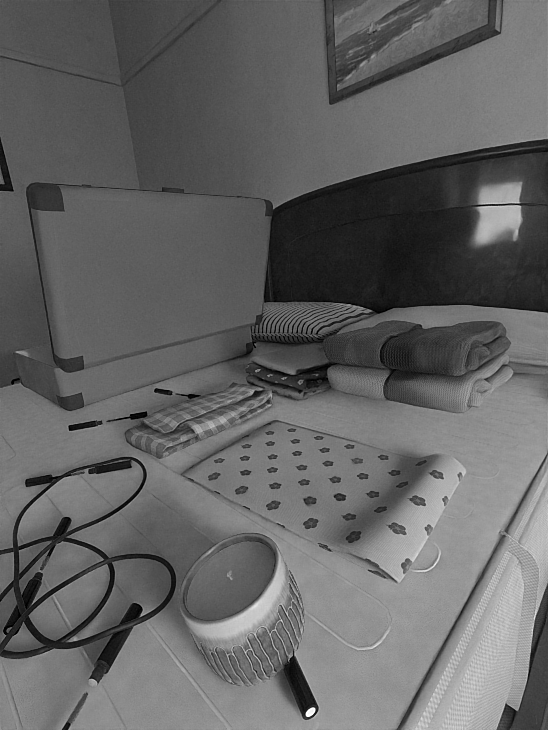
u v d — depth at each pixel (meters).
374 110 1.433
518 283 1.192
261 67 1.740
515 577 0.404
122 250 0.812
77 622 0.358
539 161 1.080
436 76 1.263
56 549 0.456
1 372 2.296
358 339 0.660
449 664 0.311
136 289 0.870
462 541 0.415
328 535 0.430
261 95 1.779
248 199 1.030
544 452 0.570
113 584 0.394
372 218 1.474
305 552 0.419
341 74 1.478
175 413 0.733
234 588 0.290
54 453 0.705
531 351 0.814
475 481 0.516
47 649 0.331
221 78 1.926
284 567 0.296
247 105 1.853
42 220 0.691
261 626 0.265
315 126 1.623
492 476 0.522
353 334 0.689
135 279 0.859
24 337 2.356
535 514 0.477
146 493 0.554
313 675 0.296
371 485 0.517
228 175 2.068
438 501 0.460
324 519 0.459
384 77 1.359
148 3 2.168
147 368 1.022
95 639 0.323
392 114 1.391
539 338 0.818
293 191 1.791
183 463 0.629
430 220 1.328
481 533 0.424
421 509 0.445
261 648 0.267
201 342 1.142
